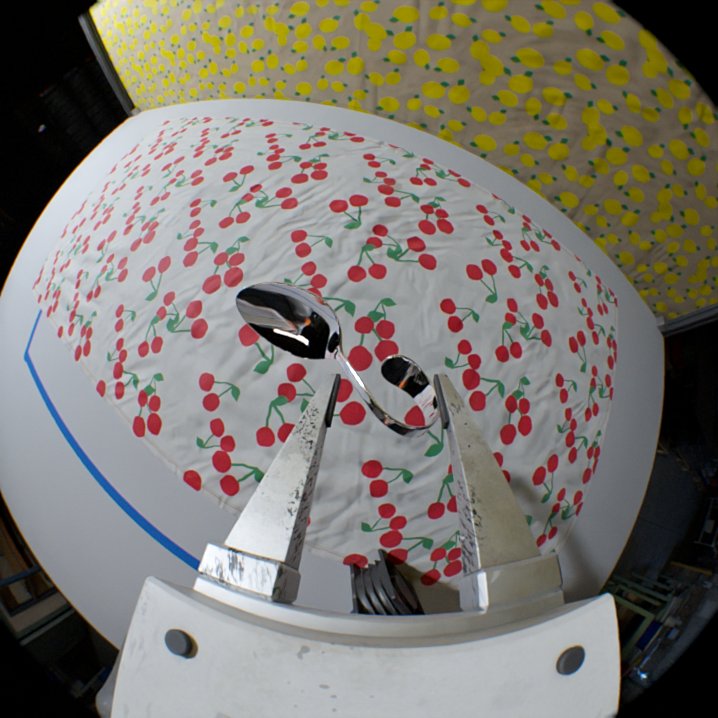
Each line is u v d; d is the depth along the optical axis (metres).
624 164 0.153
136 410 0.218
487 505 0.060
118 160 0.301
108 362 0.224
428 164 0.312
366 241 0.273
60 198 0.279
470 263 0.278
